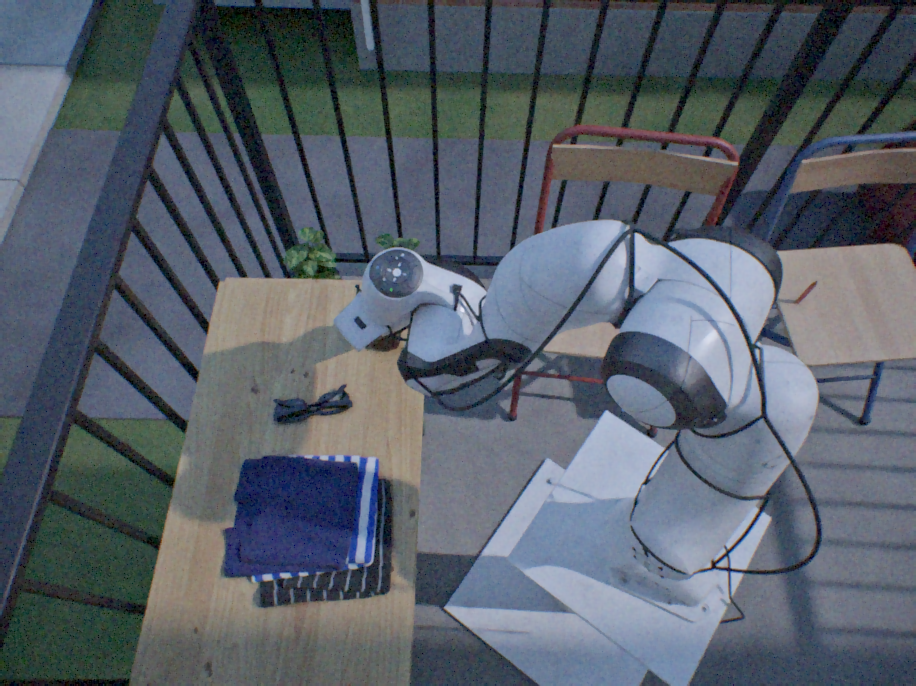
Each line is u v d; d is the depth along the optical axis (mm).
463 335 894
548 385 2040
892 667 1689
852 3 1282
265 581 1055
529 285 676
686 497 756
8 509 794
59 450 840
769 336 1724
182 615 1035
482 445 1946
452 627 1716
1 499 800
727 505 733
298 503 1089
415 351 885
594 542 1145
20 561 771
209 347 1253
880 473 1925
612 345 597
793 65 1450
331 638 1022
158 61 1157
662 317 578
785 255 1735
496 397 2018
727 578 1113
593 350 1599
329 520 1073
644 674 1661
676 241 643
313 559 1044
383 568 1056
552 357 2085
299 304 1300
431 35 1382
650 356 559
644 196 1830
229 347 1254
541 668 1664
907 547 1828
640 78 1472
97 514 972
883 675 1680
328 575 1053
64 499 889
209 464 1148
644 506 813
